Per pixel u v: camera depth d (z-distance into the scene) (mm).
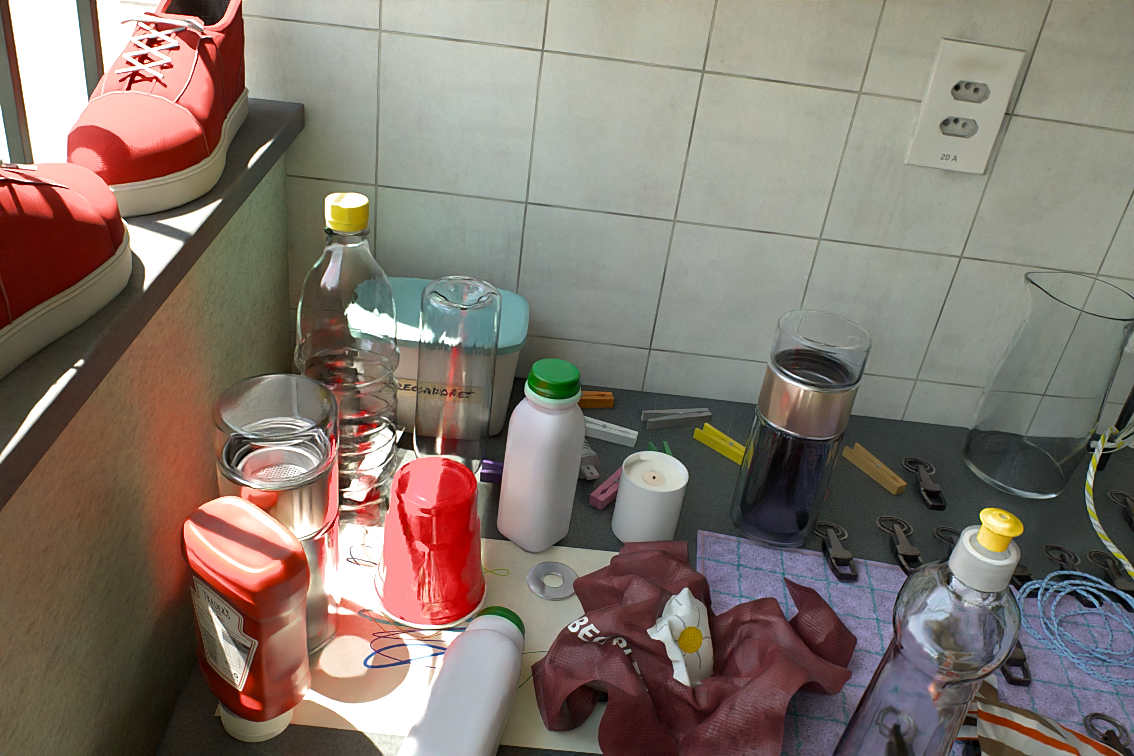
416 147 938
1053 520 960
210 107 705
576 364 1065
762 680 650
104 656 626
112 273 555
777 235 980
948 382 1069
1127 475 1047
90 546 588
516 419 779
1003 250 983
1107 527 961
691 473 955
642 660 681
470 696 618
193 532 565
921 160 926
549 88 905
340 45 887
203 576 565
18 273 481
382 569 747
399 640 730
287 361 1050
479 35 880
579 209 969
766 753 640
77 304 526
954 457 1036
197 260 669
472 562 742
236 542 564
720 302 1021
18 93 652
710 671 714
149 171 654
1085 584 859
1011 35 869
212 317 777
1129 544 941
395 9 869
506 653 661
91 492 581
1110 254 982
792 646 716
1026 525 948
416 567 721
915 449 1040
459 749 576
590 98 909
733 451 978
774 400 809
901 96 902
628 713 625
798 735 694
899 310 1022
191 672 681
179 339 706
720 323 1035
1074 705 747
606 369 1068
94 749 624
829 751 685
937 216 965
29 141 675
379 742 652
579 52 887
